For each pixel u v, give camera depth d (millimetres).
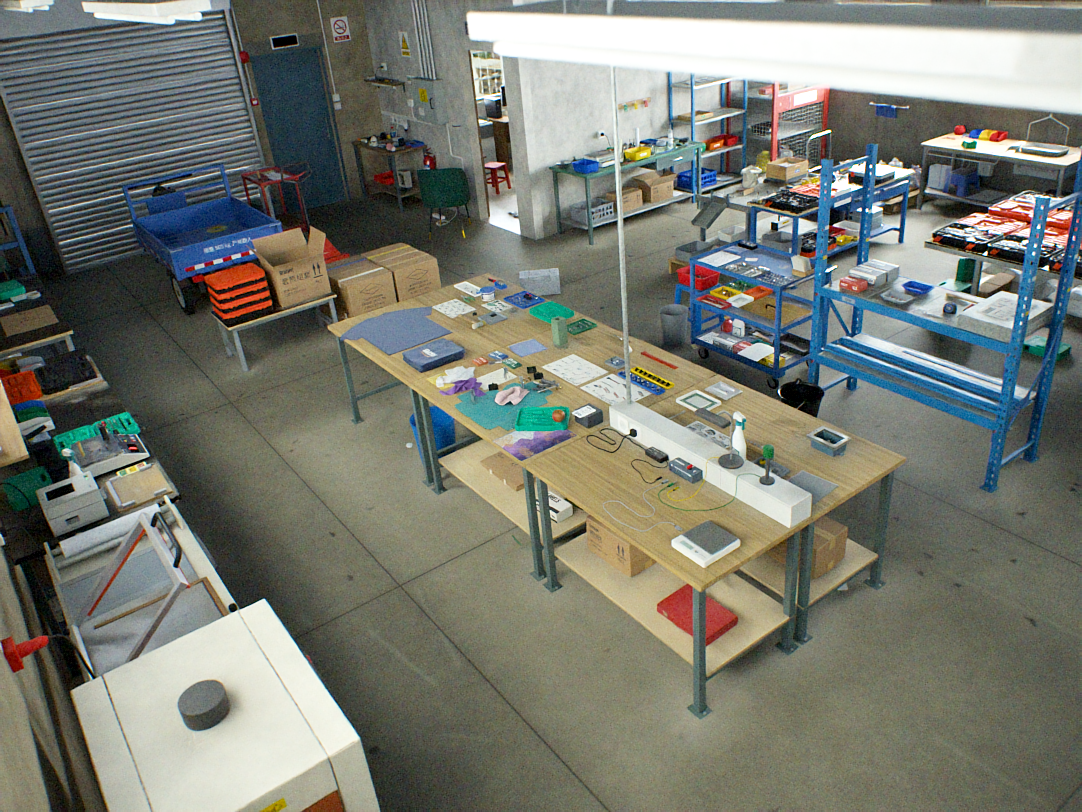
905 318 5316
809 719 3891
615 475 4313
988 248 6642
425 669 4359
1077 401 6043
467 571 5001
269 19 11000
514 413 4944
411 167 12113
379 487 5848
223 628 2985
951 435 5806
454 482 5823
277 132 11599
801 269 6264
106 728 2634
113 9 3288
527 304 6331
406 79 11356
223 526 5602
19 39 9520
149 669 2840
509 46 1364
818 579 4373
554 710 4062
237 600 4947
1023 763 3598
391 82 11437
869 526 5045
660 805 3579
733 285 7048
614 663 4287
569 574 4902
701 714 3964
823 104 11166
